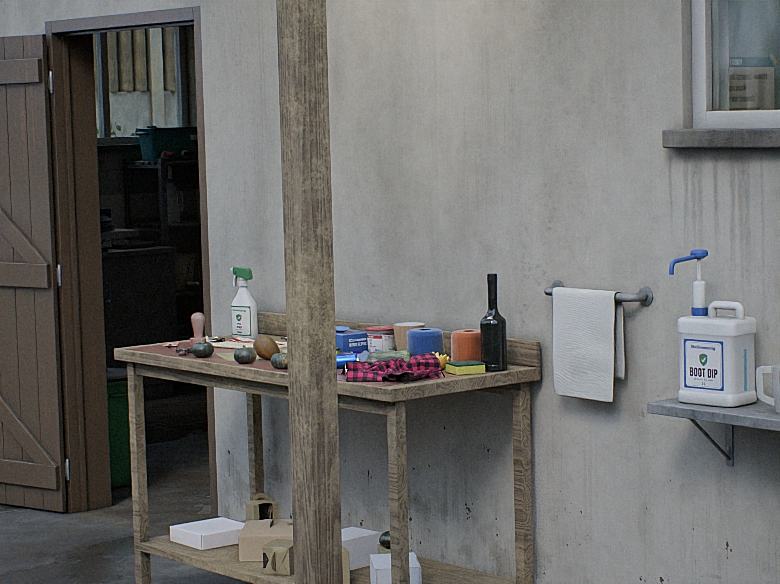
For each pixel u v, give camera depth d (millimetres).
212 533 6650
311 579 4894
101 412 8357
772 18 7042
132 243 11764
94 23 7833
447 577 6156
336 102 6672
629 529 5764
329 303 4862
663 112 5529
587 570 5915
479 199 6153
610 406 5784
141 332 11384
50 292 8190
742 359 5220
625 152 5654
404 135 6409
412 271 6434
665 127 5527
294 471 4912
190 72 12290
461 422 6306
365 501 6727
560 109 5844
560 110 5844
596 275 5784
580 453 5897
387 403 5661
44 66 8096
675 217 5526
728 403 5204
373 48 6496
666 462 5629
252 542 6443
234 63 7113
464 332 5965
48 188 8141
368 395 5670
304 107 4778
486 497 6242
